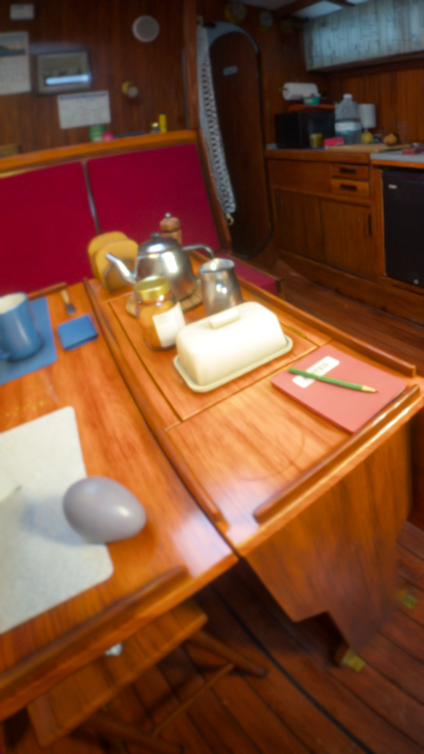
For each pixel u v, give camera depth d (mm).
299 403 416
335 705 428
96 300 632
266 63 2257
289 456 340
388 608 614
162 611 174
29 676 85
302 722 385
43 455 265
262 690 435
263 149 2445
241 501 280
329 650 547
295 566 353
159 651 276
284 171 2357
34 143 1257
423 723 402
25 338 410
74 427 316
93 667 221
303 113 2227
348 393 427
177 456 298
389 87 2402
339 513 408
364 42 2081
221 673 388
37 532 185
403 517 561
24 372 384
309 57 2409
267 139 2412
